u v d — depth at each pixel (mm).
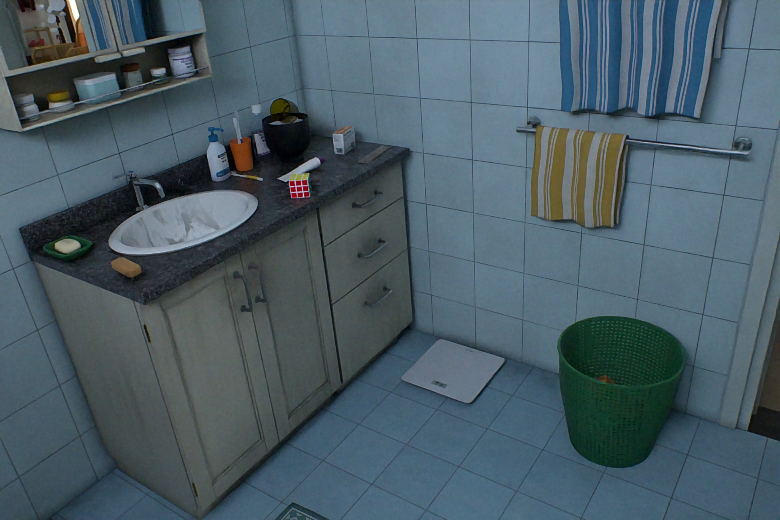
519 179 2169
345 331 2289
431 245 2512
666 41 1647
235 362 1870
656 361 2062
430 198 2416
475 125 2175
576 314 2271
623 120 1889
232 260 1765
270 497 2007
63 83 1750
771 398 2226
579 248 2152
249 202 1930
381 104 2357
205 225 2036
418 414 2294
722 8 1580
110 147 1910
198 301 1706
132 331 1621
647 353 2086
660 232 1971
